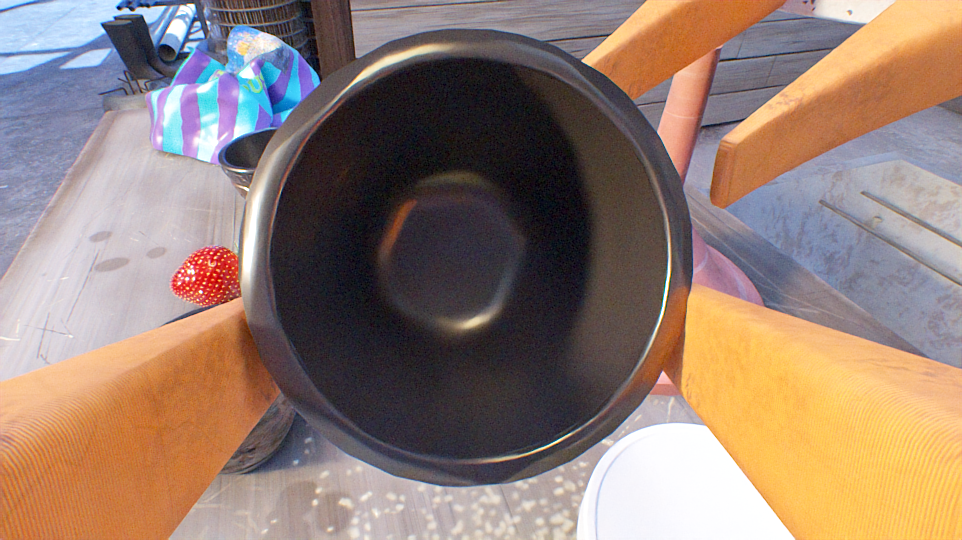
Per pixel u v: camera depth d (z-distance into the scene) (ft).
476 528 0.700
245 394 0.254
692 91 0.766
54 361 0.935
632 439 0.503
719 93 7.677
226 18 5.548
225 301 0.982
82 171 1.525
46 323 1.013
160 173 1.516
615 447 0.496
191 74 1.721
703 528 0.437
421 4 5.495
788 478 0.186
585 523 0.439
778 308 1.055
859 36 0.347
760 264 1.174
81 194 1.416
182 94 1.505
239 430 0.248
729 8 0.493
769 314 0.227
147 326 1.007
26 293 1.085
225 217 1.325
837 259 3.074
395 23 5.526
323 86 0.245
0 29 13.183
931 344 2.789
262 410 0.274
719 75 7.453
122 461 0.167
